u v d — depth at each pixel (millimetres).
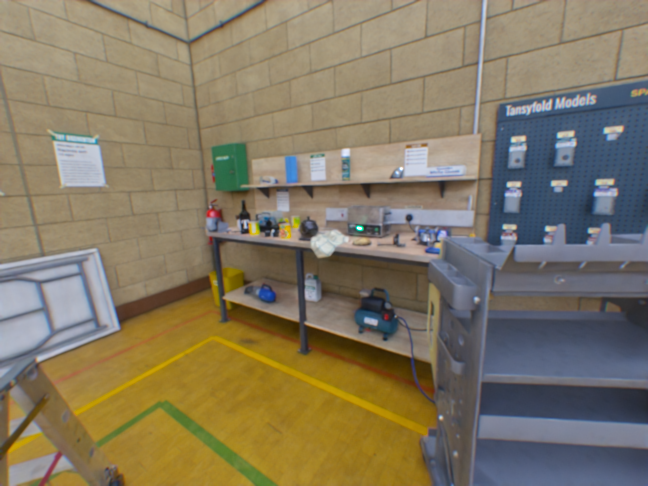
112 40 2399
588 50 1357
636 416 817
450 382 904
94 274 2360
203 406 1559
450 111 1731
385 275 2185
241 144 2726
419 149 1852
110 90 2416
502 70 1553
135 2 2521
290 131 2439
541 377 667
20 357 1941
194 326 2471
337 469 1188
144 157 2685
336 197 2278
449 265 873
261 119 2598
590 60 1360
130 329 2459
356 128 2094
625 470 810
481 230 1756
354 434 1351
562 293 643
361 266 2291
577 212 1469
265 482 1146
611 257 533
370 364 1866
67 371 1910
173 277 3022
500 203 1652
